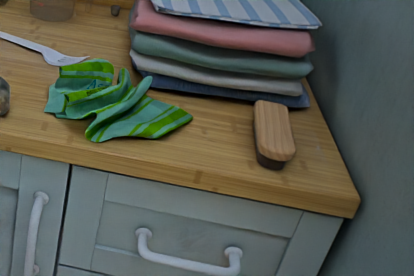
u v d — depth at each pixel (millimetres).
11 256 796
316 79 848
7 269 810
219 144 691
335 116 750
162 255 679
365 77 681
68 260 767
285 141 647
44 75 812
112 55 889
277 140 648
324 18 862
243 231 689
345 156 696
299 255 680
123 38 951
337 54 783
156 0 796
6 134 677
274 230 671
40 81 796
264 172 647
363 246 609
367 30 700
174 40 775
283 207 653
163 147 675
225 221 680
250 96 773
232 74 769
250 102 790
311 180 641
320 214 647
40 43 907
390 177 579
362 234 616
